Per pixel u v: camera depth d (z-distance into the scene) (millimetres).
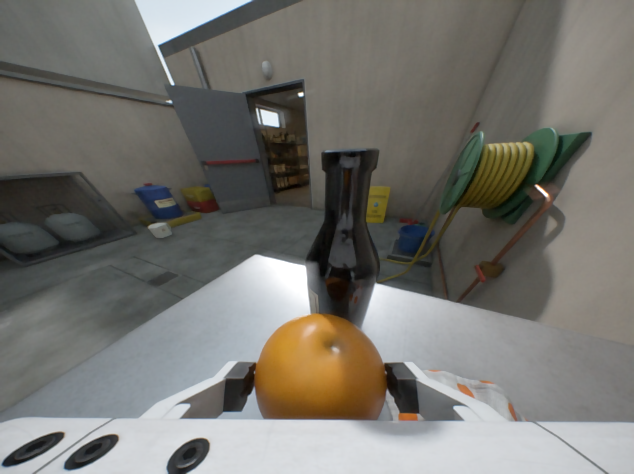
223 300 254
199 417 71
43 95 1823
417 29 1564
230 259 1755
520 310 465
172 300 1269
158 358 183
